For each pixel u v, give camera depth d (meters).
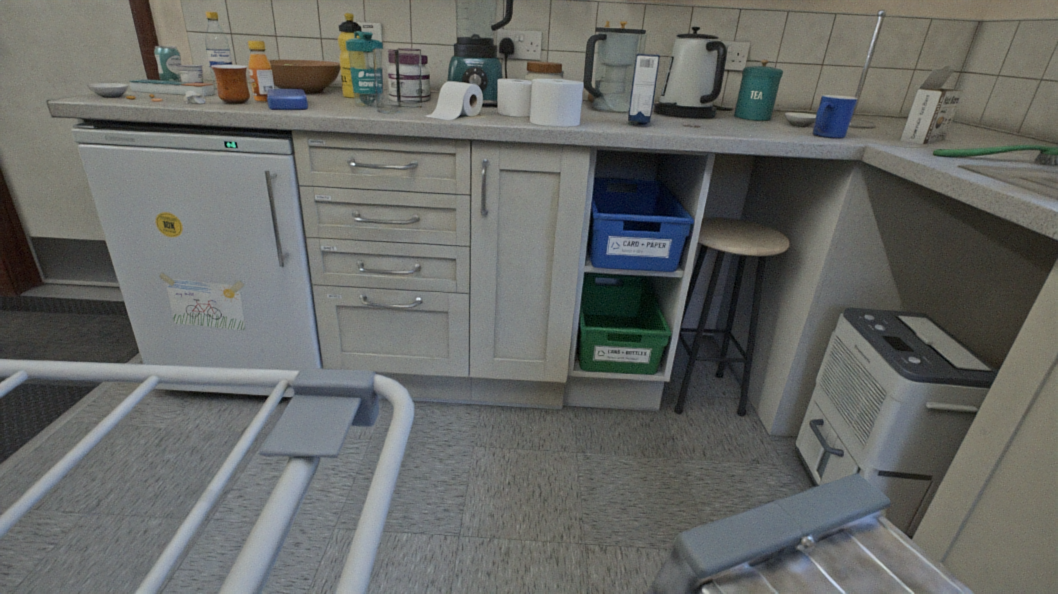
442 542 1.261
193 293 1.504
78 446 0.256
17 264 2.215
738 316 1.951
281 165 1.340
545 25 1.726
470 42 1.493
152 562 1.181
